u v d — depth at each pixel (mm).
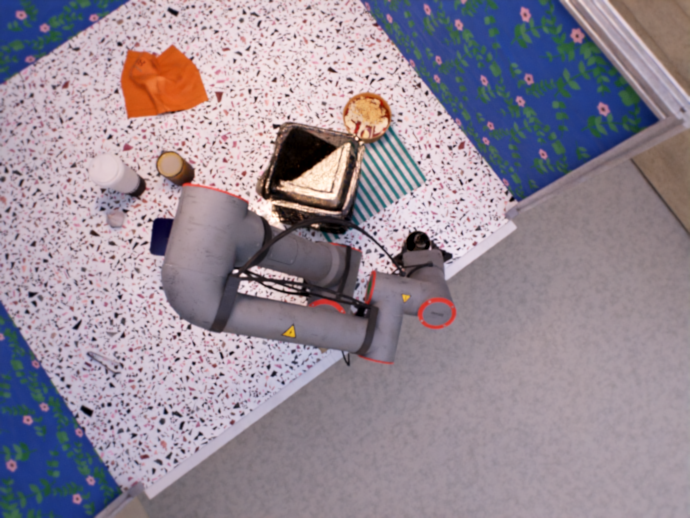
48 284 1235
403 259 1050
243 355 1214
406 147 1278
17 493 907
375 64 1307
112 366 1211
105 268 1240
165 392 1203
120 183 1132
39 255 1244
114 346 1217
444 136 1283
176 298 667
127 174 1143
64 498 1000
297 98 1295
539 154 1024
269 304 745
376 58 1309
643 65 644
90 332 1221
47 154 1276
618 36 648
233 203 690
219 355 1214
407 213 1258
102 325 1223
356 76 1303
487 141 1194
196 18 1323
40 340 1218
